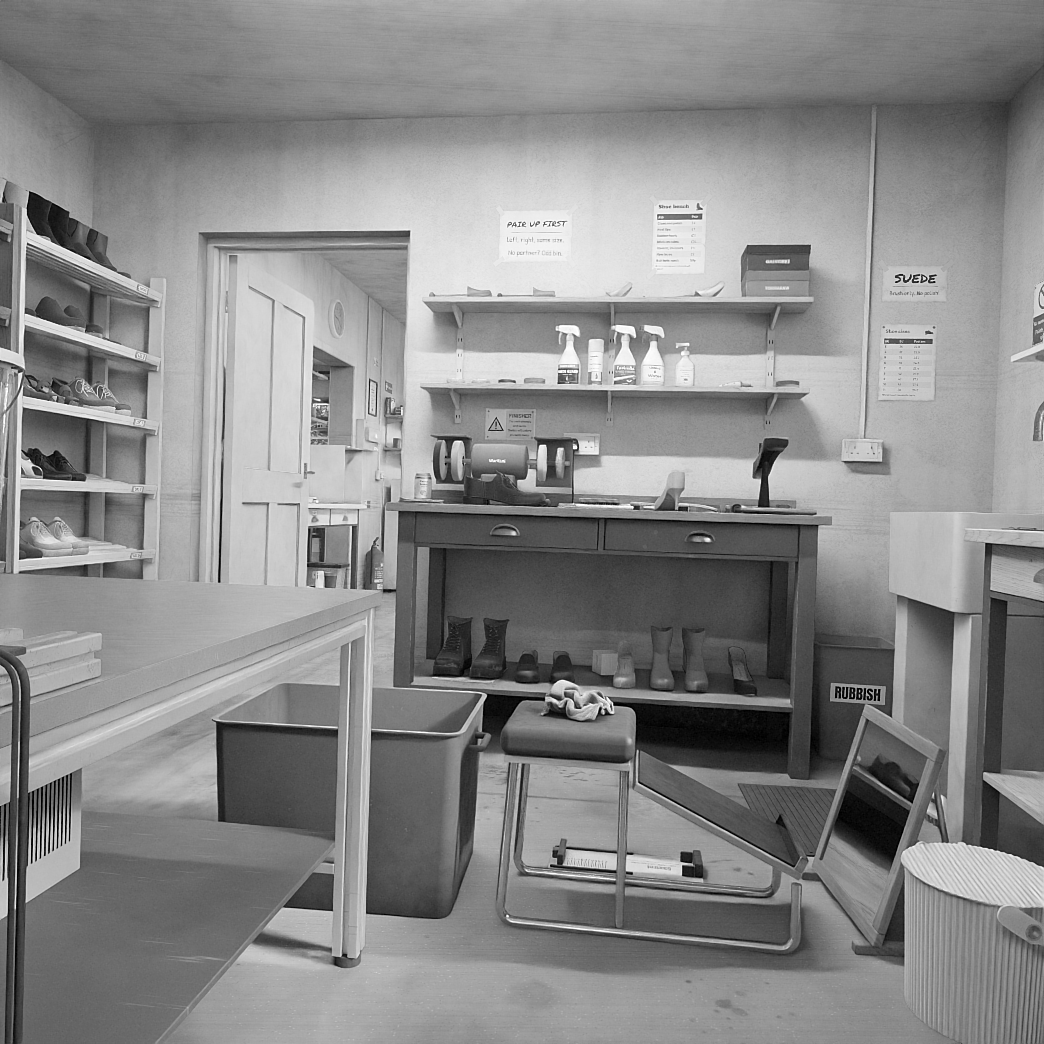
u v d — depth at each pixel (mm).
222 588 1574
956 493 3295
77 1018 1027
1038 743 2143
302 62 3132
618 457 3460
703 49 2957
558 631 3500
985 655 1954
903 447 3318
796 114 3355
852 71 3070
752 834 1757
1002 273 3259
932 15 2715
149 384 3667
